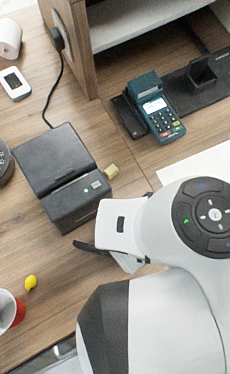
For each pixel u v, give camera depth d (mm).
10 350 663
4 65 933
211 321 270
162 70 920
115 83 907
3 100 890
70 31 720
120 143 835
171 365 261
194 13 993
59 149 681
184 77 866
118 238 390
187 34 962
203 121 855
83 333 273
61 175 646
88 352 263
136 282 301
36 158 674
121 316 267
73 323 677
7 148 793
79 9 641
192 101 862
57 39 774
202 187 266
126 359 252
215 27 971
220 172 798
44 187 649
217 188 266
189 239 249
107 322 263
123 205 399
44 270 717
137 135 827
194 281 290
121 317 266
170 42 956
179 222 253
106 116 867
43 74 921
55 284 706
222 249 248
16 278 713
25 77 918
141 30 786
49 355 1325
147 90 826
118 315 267
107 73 920
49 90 901
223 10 947
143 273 710
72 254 729
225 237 250
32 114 872
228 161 809
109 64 932
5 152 789
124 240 388
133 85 817
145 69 923
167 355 260
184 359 262
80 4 633
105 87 903
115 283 304
